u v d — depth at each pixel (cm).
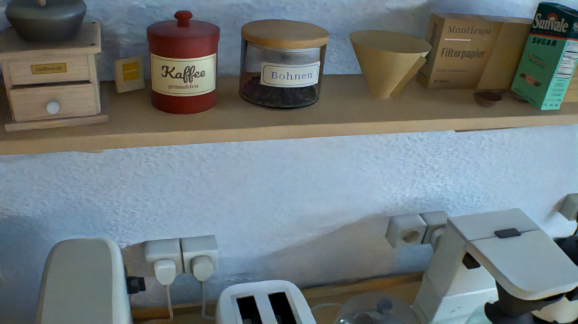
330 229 102.1
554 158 108.3
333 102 69.7
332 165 92.0
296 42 59.5
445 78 77.0
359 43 71.9
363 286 112.8
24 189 78.1
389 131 66.4
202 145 82.3
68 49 52.1
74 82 55.6
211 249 90.9
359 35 71.9
